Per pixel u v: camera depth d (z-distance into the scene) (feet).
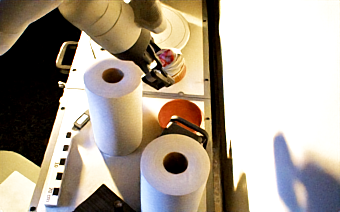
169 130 2.473
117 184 2.718
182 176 1.958
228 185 2.857
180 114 3.119
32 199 2.596
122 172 2.784
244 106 2.499
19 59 6.476
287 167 1.582
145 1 1.631
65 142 2.857
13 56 6.513
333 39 1.232
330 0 1.277
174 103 3.079
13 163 4.081
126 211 2.451
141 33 1.695
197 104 3.271
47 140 5.437
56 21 7.215
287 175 1.575
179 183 1.930
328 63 1.257
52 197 2.561
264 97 2.021
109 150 2.807
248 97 2.400
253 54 2.349
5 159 4.106
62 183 2.664
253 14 2.430
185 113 3.115
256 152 2.104
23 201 3.775
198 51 3.725
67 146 2.835
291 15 1.673
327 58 1.267
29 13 1.306
